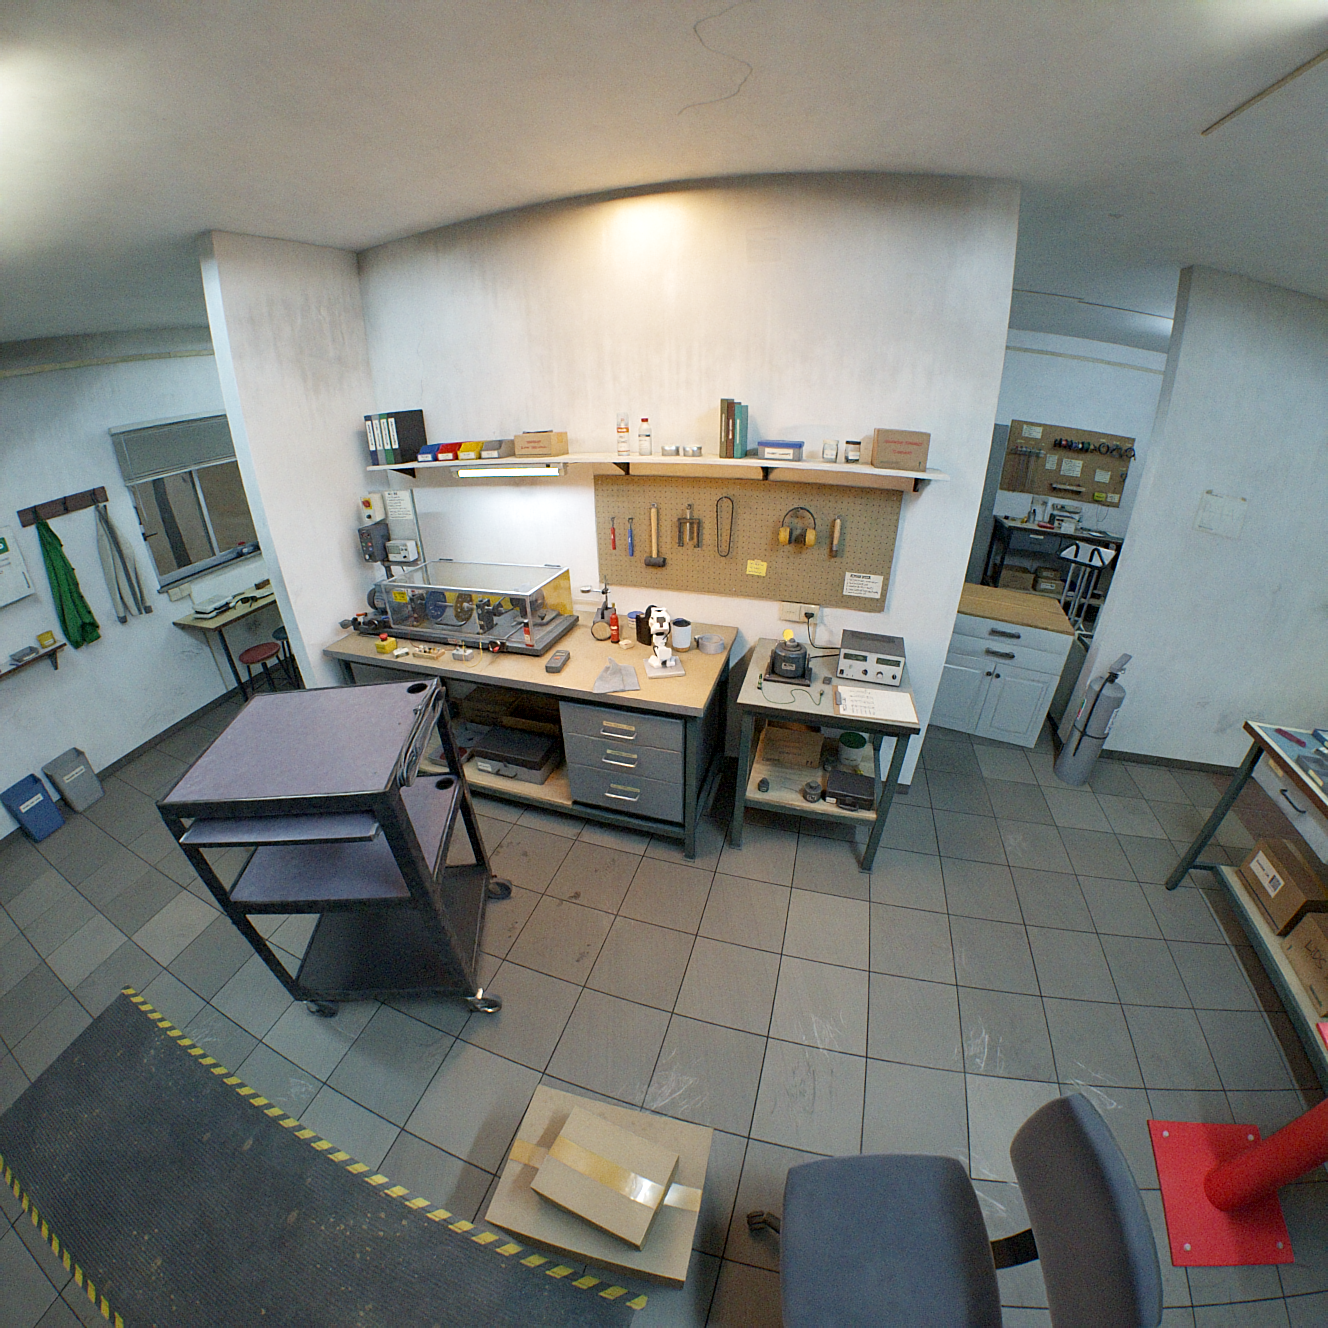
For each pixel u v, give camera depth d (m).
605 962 1.872
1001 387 4.345
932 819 2.482
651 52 0.881
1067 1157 0.627
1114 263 1.881
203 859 1.165
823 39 0.801
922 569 2.111
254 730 1.367
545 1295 0.956
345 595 2.537
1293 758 1.342
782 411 1.988
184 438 2.852
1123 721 2.686
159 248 1.436
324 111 0.933
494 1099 1.419
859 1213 0.828
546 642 2.247
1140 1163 1.062
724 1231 1.104
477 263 2.007
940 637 2.221
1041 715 2.843
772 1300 0.945
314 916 1.985
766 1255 1.044
